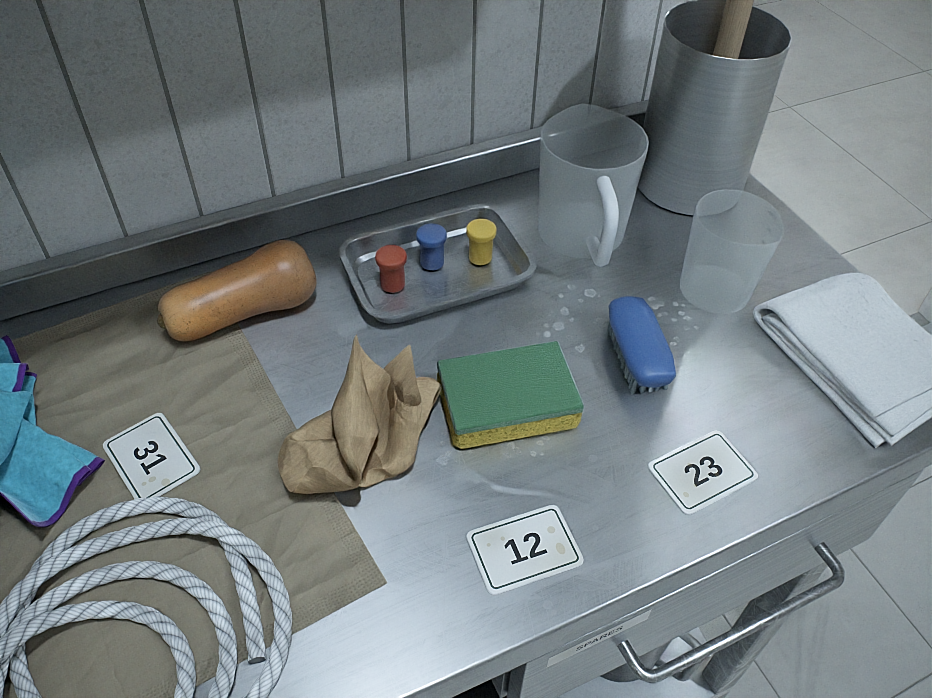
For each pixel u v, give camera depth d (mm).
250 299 662
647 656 1085
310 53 669
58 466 569
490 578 542
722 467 603
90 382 648
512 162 820
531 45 759
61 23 568
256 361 665
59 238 687
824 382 654
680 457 608
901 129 2441
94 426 620
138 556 549
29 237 674
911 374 638
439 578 544
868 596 1443
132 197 691
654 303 717
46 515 562
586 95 832
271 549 554
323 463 574
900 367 643
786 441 621
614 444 618
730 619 1414
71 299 706
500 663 521
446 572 547
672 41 695
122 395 640
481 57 745
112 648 506
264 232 748
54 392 641
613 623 569
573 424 617
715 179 762
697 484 593
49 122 614
